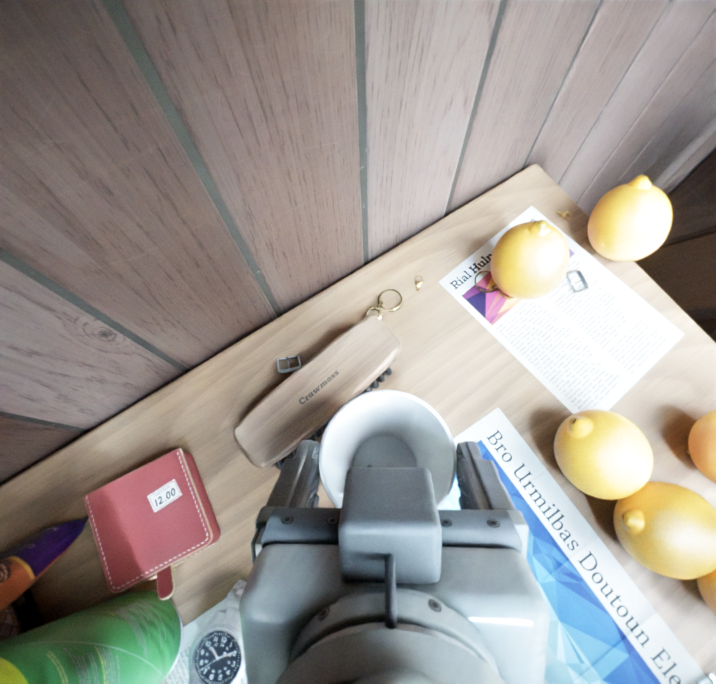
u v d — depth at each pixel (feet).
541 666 0.435
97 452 1.212
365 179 1.033
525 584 0.449
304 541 0.526
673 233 3.806
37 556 0.925
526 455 1.171
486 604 0.429
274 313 1.330
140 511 1.083
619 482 0.976
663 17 1.203
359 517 0.450
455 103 0.986
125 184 0.674
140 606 0.978
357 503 0.473
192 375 1.276
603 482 0.986
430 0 0.720
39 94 0.512
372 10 0.675
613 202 1.209
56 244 0.691
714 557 0.919
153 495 1.093
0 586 0.816
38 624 1.059
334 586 0.451
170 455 1.126
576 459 1.009
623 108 1.571
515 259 1.153
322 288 1.369
